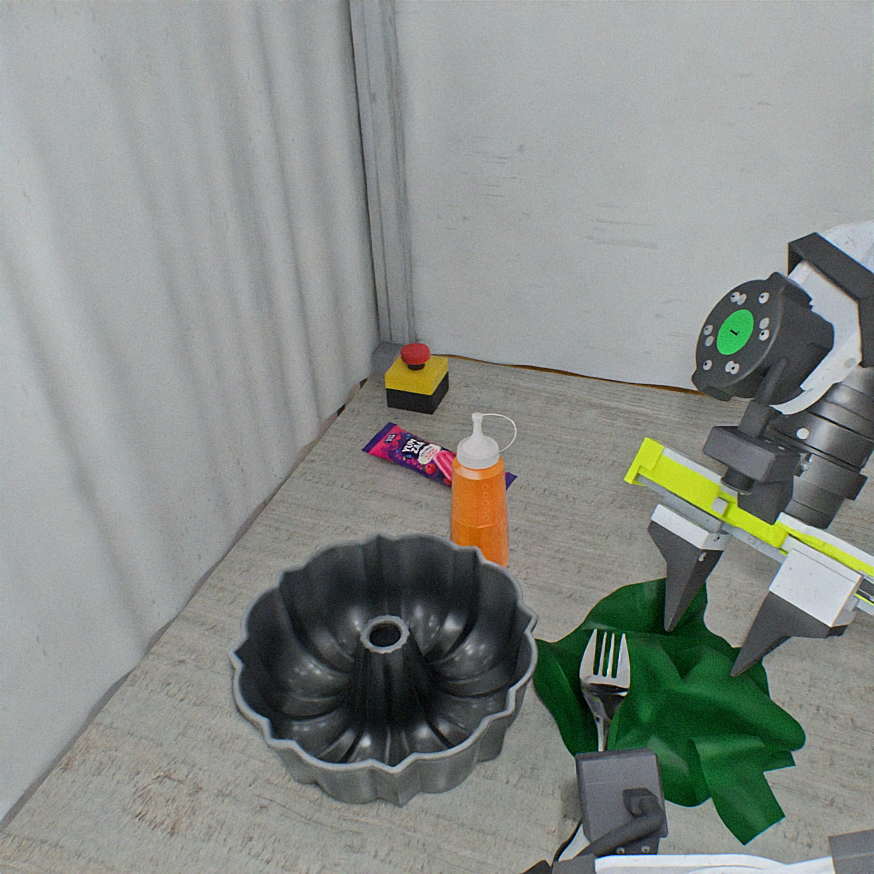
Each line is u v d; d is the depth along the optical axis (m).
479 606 0.822
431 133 1.117
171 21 0.744
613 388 1.211
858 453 0.483
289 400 1.072
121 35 0.696
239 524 1.002
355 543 0.832
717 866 0.307
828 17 0.897
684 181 1.044
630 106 1.013
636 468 0.567
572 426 1.140
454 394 1.216
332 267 1.109
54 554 0.721
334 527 0.997
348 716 0.767
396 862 0.675
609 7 0.964
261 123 0.898
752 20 0.926
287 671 0.810
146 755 0.763
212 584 0.930
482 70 1.048
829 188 0.995
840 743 0.745
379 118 1.081
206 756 0.759
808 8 0.898
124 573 0.812
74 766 0.758
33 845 0.702
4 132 0.600
